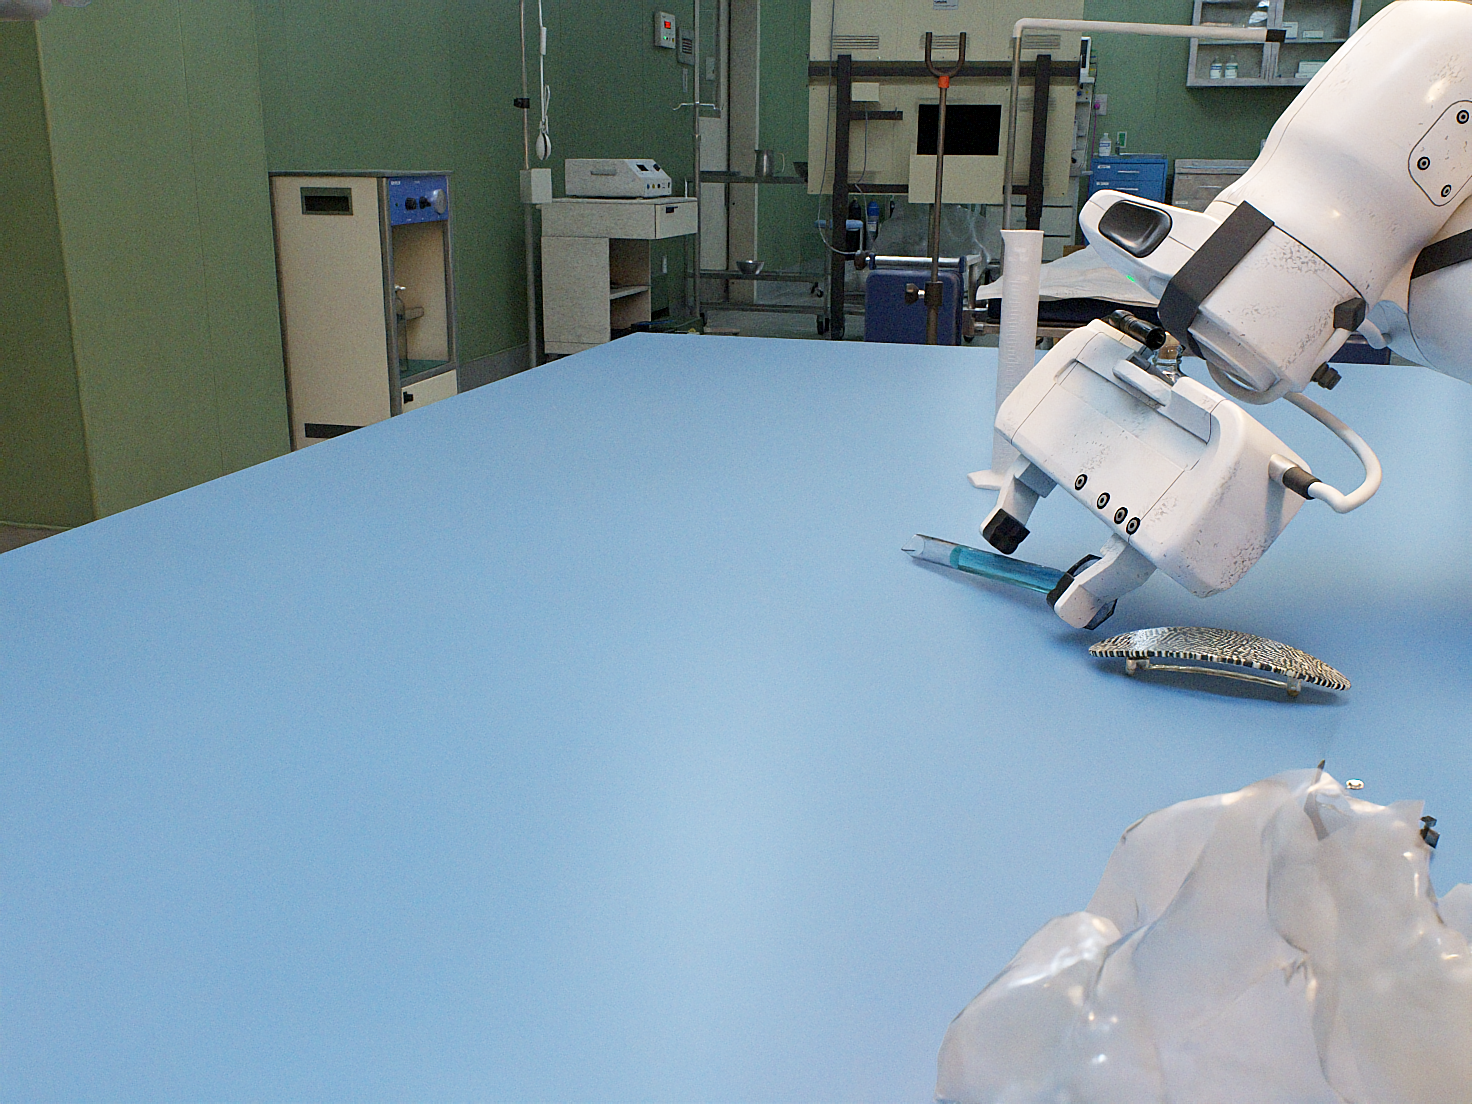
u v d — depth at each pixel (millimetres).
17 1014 365
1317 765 521
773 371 1452
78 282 2760
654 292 6227
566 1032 360
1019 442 721
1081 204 10697
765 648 640
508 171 5441
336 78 4260
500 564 767
